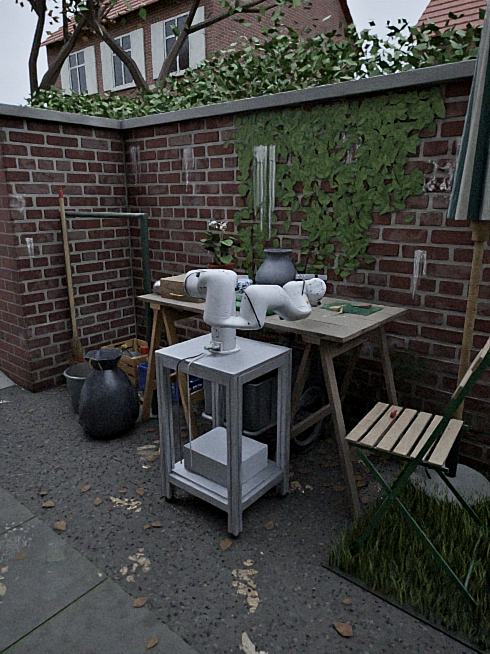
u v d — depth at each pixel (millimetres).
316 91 2269
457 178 1756
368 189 2242
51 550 1723
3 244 2944
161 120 2976
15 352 3162
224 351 1791
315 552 1713
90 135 3113
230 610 1473
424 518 1838
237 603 1498
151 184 3219
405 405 2349
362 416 2523
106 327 3458
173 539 1780
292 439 2248
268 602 1501
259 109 2523
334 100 2260
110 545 1745
